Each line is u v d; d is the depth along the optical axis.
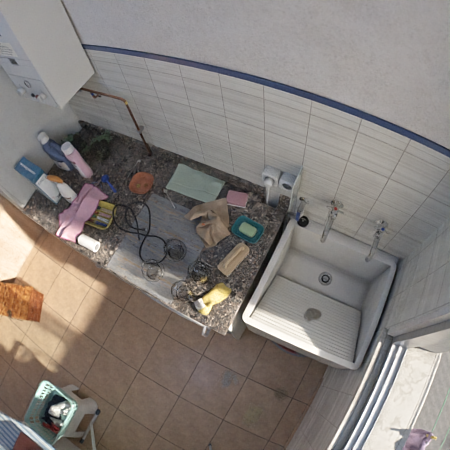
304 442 1.384
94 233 1.518
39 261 2.490
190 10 0.779
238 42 0.817
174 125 1.364
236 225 1.449
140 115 1.422
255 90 0.954
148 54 1.014
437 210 0.962
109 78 1.259
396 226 1.178
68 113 1.689
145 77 1.148
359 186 1.100
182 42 0.909
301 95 0.874
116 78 1.237
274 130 1.081
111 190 1.612
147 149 1.628
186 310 1.320
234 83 0.970
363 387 1.056
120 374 2.051
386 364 1.068
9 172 1.460
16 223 2.286
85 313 2.265
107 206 1.552
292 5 0.636
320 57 0.734
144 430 1.865
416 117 0.723
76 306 2.294
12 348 2.176
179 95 1.158
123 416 1.916
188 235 1.461
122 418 1.910
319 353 1.240
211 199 1.525
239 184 1.510
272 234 1.422
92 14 0.937
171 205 1.535
